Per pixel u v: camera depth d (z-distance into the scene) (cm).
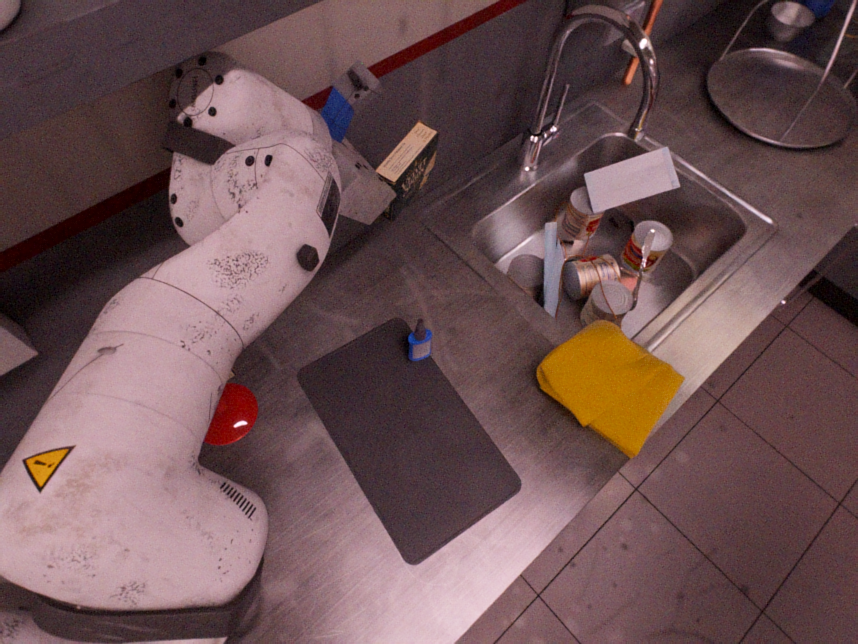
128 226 66.4
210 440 69.4
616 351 88.0
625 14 77.3
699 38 135.7
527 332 92.7
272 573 73.1
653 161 114.5
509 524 77.2
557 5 95.2
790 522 166.6
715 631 151.4
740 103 123.5
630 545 161.6
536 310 94.6
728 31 137.6
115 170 60.4
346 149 58.6
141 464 27.5
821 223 107.2
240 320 35.4
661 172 113.4
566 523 77.6
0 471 78.3
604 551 160.5
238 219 34.5
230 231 34.3
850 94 124.3
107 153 58.5
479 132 106.0
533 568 157.5
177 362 31.0
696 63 130.7
